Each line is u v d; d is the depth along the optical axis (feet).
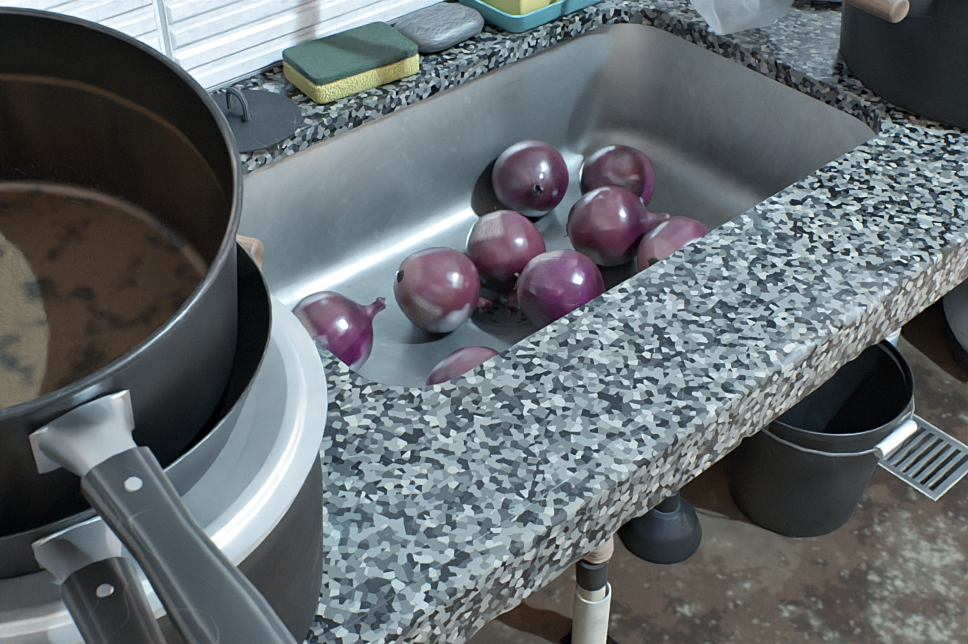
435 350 3.461
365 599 2.108
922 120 3.373
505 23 3.754
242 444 1.810
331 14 3.644
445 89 3.637
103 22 3.168
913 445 6.832
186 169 1.849
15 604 1.565
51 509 1.527
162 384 1.514
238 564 1.676
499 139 3.936
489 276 3.569
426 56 3.668
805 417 6.706
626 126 4.230
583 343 2.636
